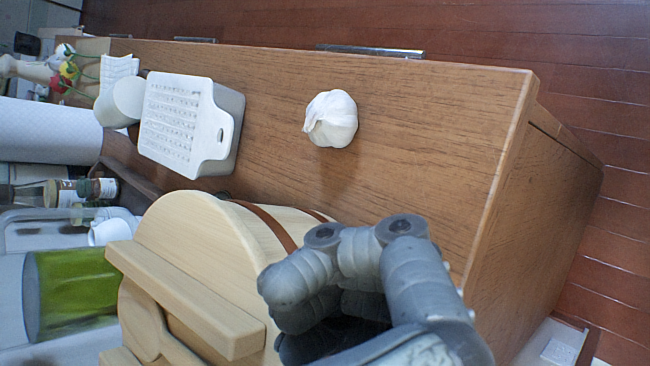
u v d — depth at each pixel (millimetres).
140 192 609
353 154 329
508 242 354
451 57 1160
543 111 319
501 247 339
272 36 1744
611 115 884
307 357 120
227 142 366
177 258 272
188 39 747
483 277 324
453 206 268
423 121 285
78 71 905
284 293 89
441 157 275
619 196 870
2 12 3388
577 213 705
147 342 292
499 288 385
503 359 559
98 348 463
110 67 717
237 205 279
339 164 340
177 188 543
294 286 89
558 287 860
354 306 122
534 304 631
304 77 373
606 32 893
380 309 121
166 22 2498
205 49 501
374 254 92
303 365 120
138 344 303
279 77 398
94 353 453
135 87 535
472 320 67
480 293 333
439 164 276
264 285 91
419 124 287
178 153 433
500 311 427
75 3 3756
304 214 320
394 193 301
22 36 1448
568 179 509
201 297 224
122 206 661
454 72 269
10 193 646
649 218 831
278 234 255
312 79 365
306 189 367
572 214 653
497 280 367
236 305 222
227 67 464
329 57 351
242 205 280
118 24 3118
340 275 99
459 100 267
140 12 2807
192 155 411
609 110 887
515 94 241
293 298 90
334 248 95
